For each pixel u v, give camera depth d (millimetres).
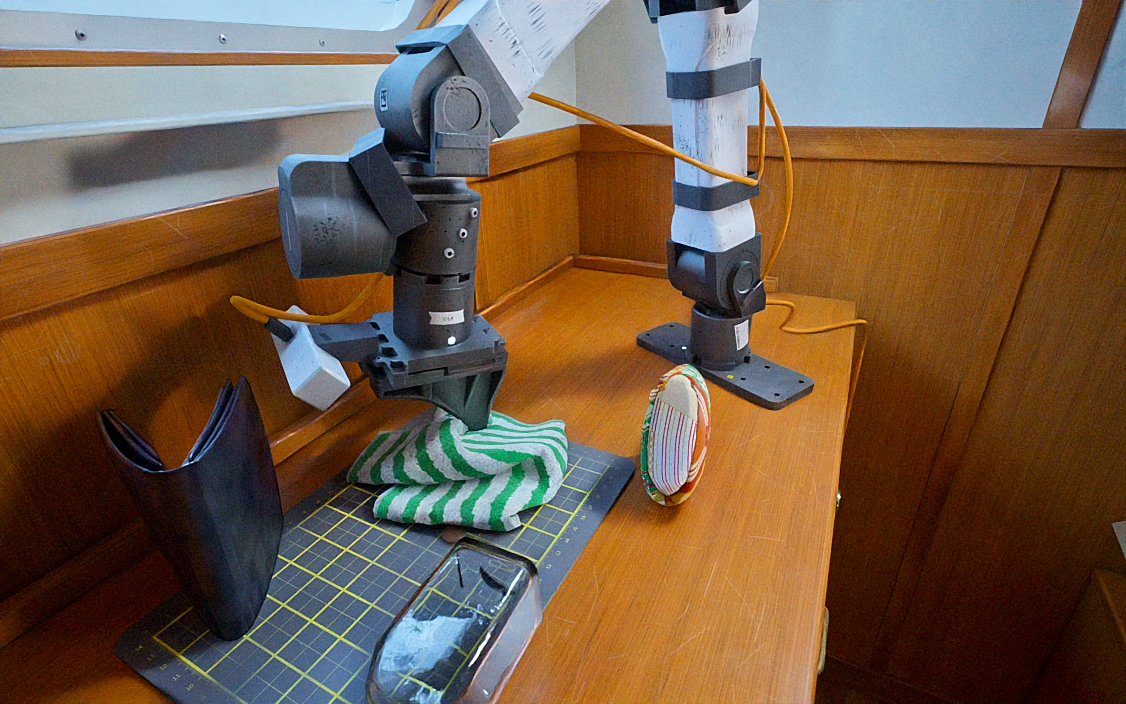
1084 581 855
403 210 332
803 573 366
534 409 554
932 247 766
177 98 390
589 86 888
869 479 945
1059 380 763
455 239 363
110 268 363
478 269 739
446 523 402
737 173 501
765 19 746
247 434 344
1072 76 633
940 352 815
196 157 408
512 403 565
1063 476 809
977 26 655
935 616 994
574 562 378
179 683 309
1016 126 676
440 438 432
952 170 722
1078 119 645
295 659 319
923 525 930
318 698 299
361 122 535
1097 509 806
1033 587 894
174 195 400
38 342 346
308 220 311
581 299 816
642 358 644
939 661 1028
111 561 379
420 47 357
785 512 416
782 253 859
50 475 363
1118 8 599
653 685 302
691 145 483
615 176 930
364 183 324
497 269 789
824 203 804
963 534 910
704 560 378
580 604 350
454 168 334
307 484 462
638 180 915
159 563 391
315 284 520
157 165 387
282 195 330
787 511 417
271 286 480
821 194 802
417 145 343
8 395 337
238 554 323
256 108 438
